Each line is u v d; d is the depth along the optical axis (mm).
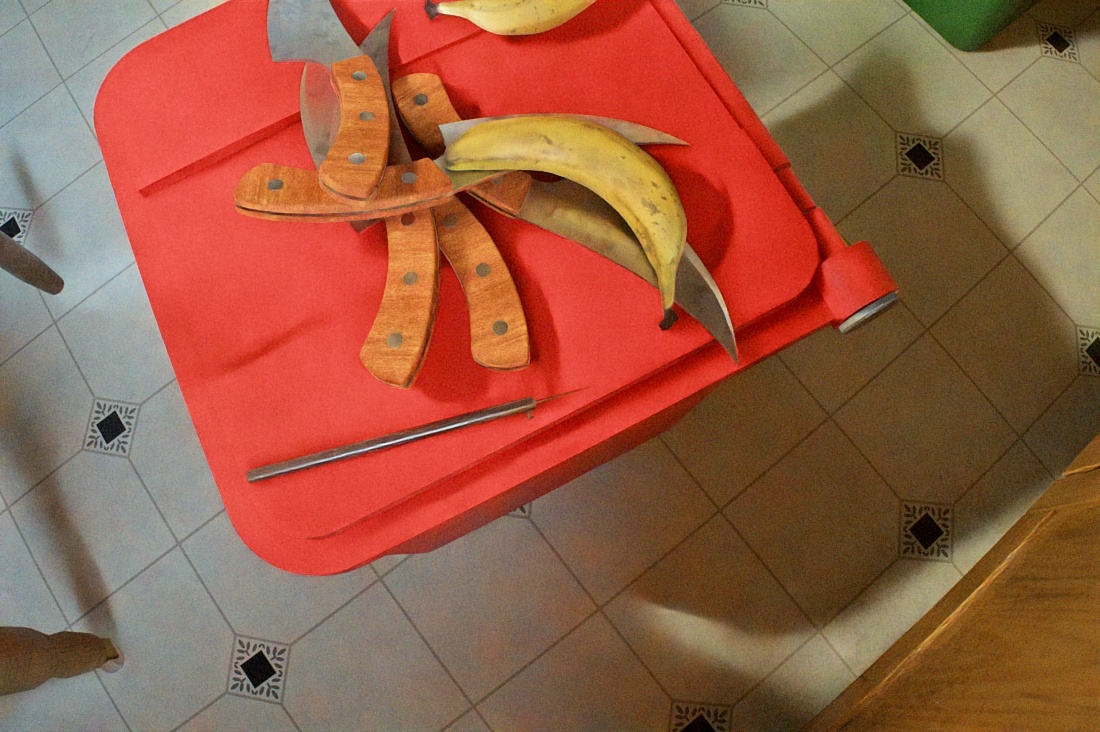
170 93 495
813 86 982
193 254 472
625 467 850
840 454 848
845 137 960
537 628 805
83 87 1014
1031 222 922
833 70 989
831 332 888
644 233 429
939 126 963
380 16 507
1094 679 403
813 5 1019
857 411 861
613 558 823
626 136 469
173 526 842
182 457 864
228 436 429
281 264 468
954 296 897
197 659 800
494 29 485
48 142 990
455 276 452
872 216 928
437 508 428
